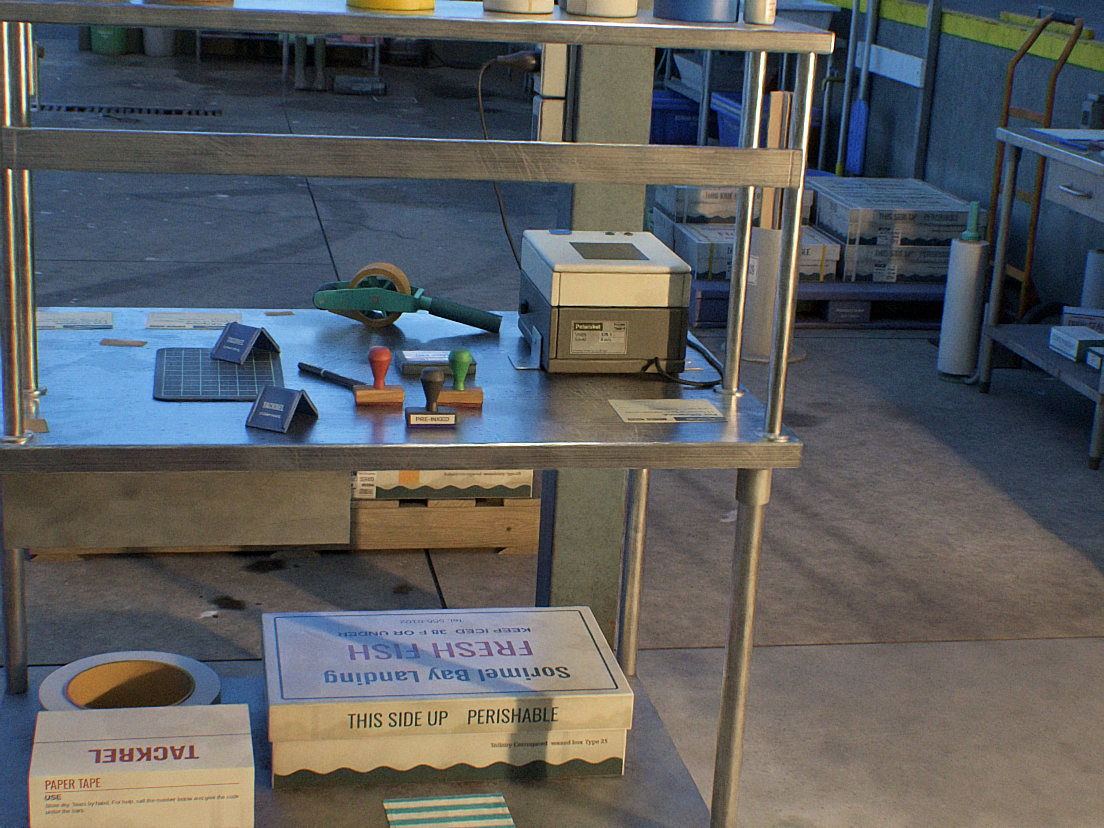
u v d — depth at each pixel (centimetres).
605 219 334.6
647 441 240.5
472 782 282.7
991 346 603.2
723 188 714.0
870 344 664.9
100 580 411.9
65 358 263.5
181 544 241.9
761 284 628.1
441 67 1487.1
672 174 231.2
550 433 241.5
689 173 231.6
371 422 241.8
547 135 331.3
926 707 371.8
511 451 236.7
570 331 266.6
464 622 306.1
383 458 233.7
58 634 382.6
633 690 317.8
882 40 851.9
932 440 552.9
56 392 247.0
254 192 893.0
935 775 343.4
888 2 842.8
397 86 1345.2
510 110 1248.3
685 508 480.9
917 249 696.9
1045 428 572.2
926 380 620.3
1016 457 540.9
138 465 228.0
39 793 245.1
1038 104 693.4
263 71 1390.1
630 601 319.7
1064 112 672.5
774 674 383.2
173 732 258.8
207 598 405.4
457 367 249.5
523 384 263.7
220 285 697.9
